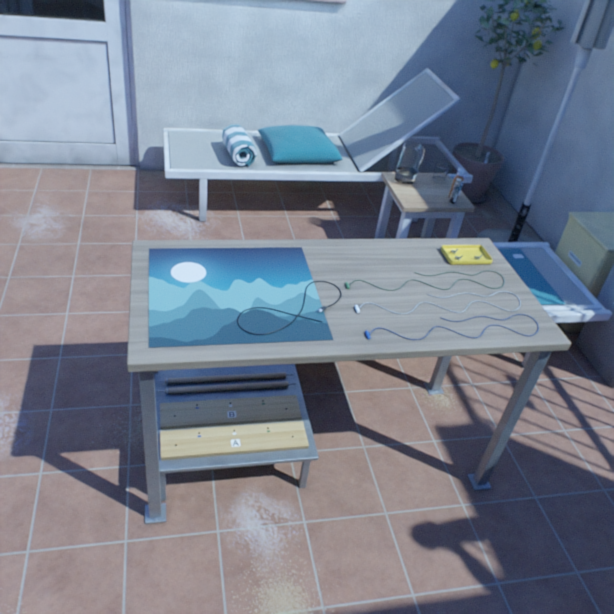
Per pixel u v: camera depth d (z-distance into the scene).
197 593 1.884
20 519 2.010
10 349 2.613
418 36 3.824
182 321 1.718
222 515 2.104
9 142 3.814
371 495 2.235
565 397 2.762
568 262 3.100
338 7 3.628
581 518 2.258
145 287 1.825
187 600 1.864
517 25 3.896
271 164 3.582
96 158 3.981
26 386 2.461
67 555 1.932
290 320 1.775
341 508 2.178
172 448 2.030
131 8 3.428
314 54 3.775
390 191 3.298
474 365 2.865
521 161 4.100
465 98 4.145
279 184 4.090
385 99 3.927
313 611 1.880
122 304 2.930
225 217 3.674
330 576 1.974
